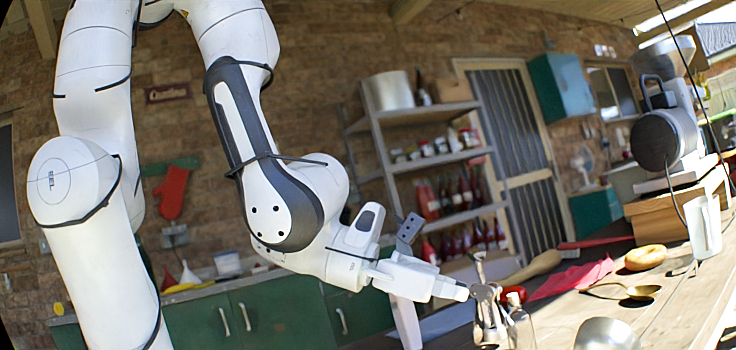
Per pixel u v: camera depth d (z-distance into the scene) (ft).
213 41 1.737
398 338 2.760
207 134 7.846
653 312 1.718
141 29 1.840
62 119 1.344
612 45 16.147
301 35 9.224
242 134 1.633
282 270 5.986
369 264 1.825
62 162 1.016
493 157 11.170
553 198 12.024
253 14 1.778
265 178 1.615
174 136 7.540
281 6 9.133
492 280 5.689
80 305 1.161
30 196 0.985
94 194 1.082
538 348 1.902
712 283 1.627
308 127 8.863
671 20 15.164
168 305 5.199
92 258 1.137
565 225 12.017
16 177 5.761
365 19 10.122
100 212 1.121
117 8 1.408
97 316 1.161
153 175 7.156
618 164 13.479
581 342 1.327
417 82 8.979
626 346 1.200
